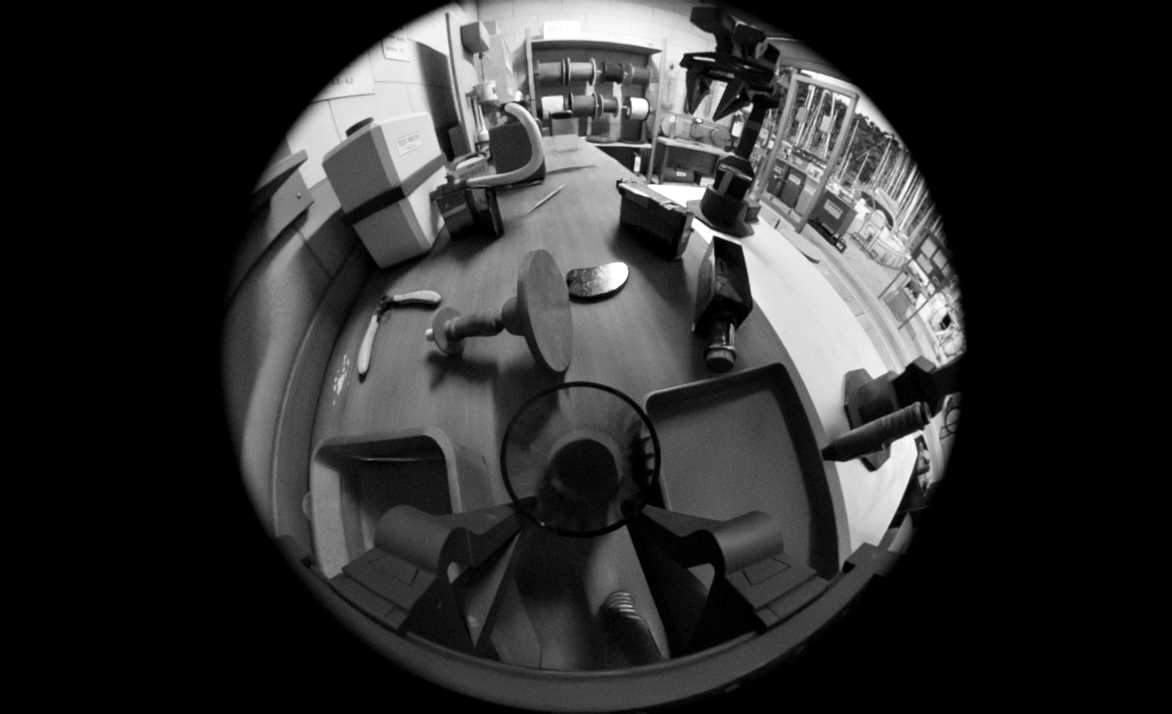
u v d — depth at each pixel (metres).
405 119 0.169
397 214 0.242
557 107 1.328
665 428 0.182
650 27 0.686
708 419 0.185
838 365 0.278
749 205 0.493
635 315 0.252
